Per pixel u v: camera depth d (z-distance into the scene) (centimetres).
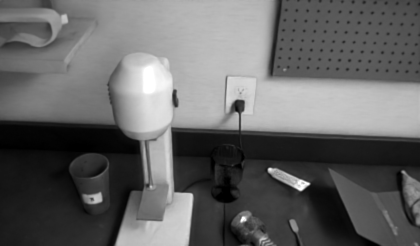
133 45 104.2
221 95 111.9
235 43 102.5
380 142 116.3
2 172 115.6
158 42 103.4
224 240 97.3
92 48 105.2
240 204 107.1
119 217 102.6
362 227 91.0
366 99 110.5
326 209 106.2
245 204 107.1
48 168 117.4
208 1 96.5
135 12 98.9
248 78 107.7
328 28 96.6
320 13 94.5
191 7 97.5
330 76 104.2
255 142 118.4
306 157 120.9
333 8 93.7
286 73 104.2
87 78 110.7
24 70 81.1
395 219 103.6
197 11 98.0
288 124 116.7
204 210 105.1
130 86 67.3
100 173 104.0
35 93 114.4
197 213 104.2
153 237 92.7
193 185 112.7
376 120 114.5
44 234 97.7
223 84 109.8
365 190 109.8
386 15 94.1
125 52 105.5
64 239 96.6
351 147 117.8
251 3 96.3
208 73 108.0
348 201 96.9
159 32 101.7
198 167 119.0
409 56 99.9
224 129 118.8
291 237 98.4
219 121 117.2
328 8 93.7
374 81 107.1
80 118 118.9
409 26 95.4
